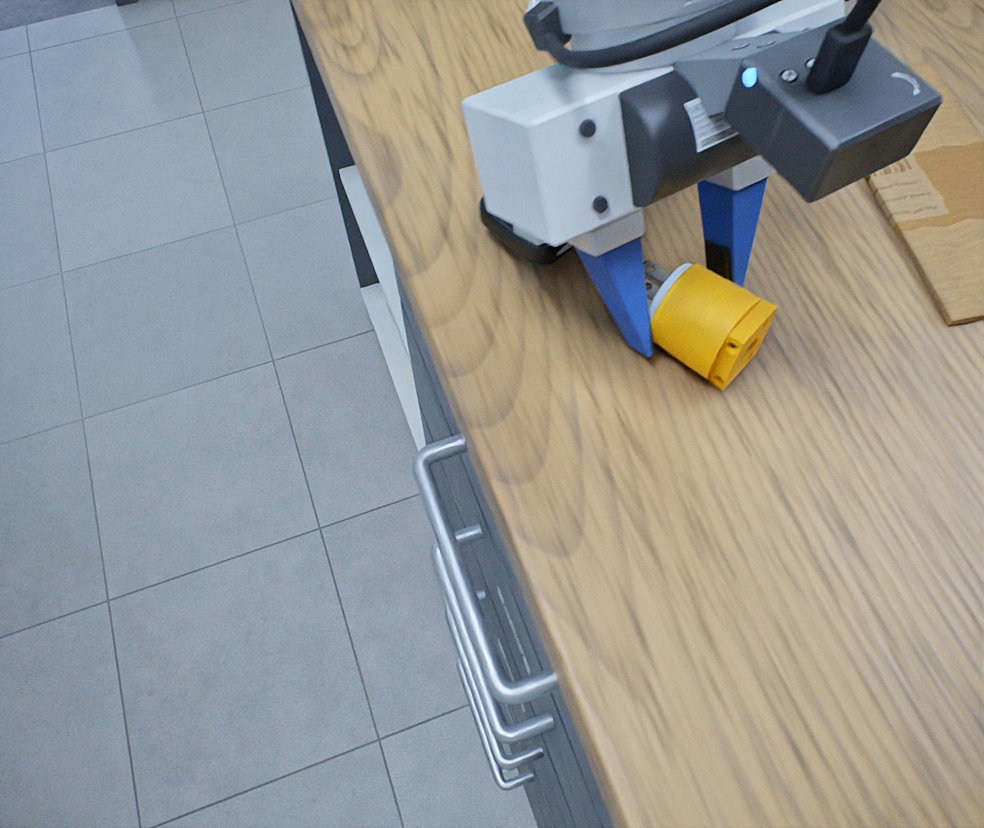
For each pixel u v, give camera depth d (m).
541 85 0.298
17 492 1.348
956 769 0.290
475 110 0.300
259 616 1.244
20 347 1.485
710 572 0.326
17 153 1.719
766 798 0.286
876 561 0.327
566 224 0.290
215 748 1.154
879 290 0.391
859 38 0.219
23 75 1.835
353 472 1.357
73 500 1.340
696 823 0.283
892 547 0.329
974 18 0.484
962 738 0.295
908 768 0.290
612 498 0.341
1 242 1.604
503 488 0.344
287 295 1.533
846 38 0.217
